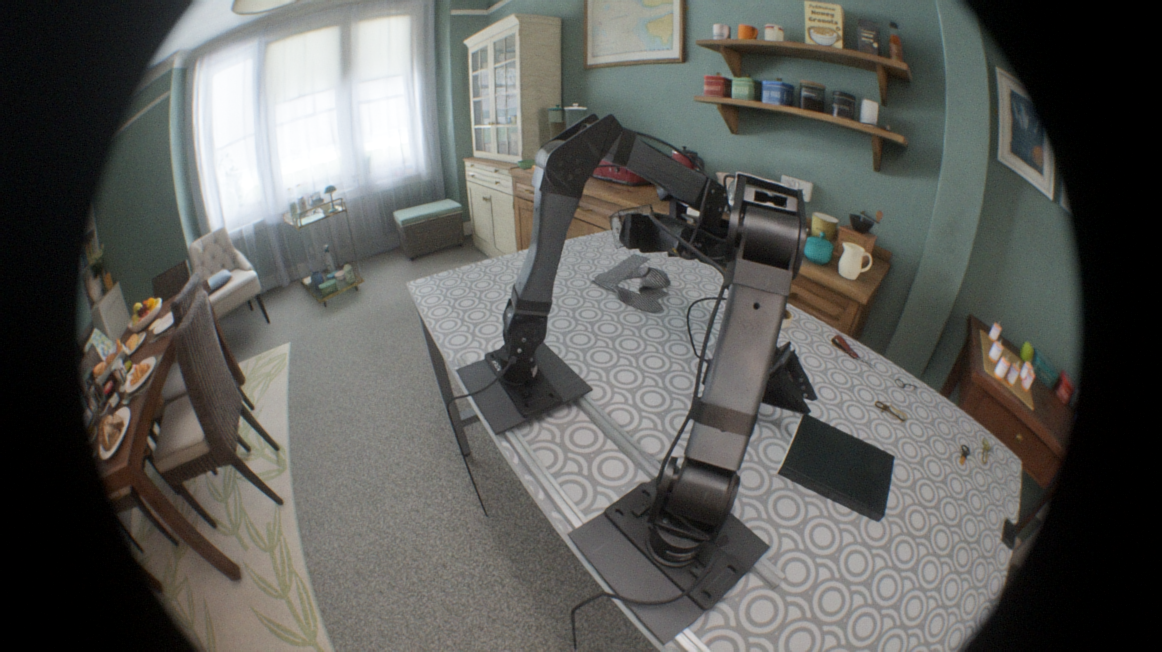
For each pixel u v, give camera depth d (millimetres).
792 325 866
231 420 996
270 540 958
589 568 407
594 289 1019
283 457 1342
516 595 988
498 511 1272
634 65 1804
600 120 434
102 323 957
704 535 330
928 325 949
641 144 475
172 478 677
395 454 1467
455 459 1473
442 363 1218
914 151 857
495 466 1455
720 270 358
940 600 215
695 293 1005
